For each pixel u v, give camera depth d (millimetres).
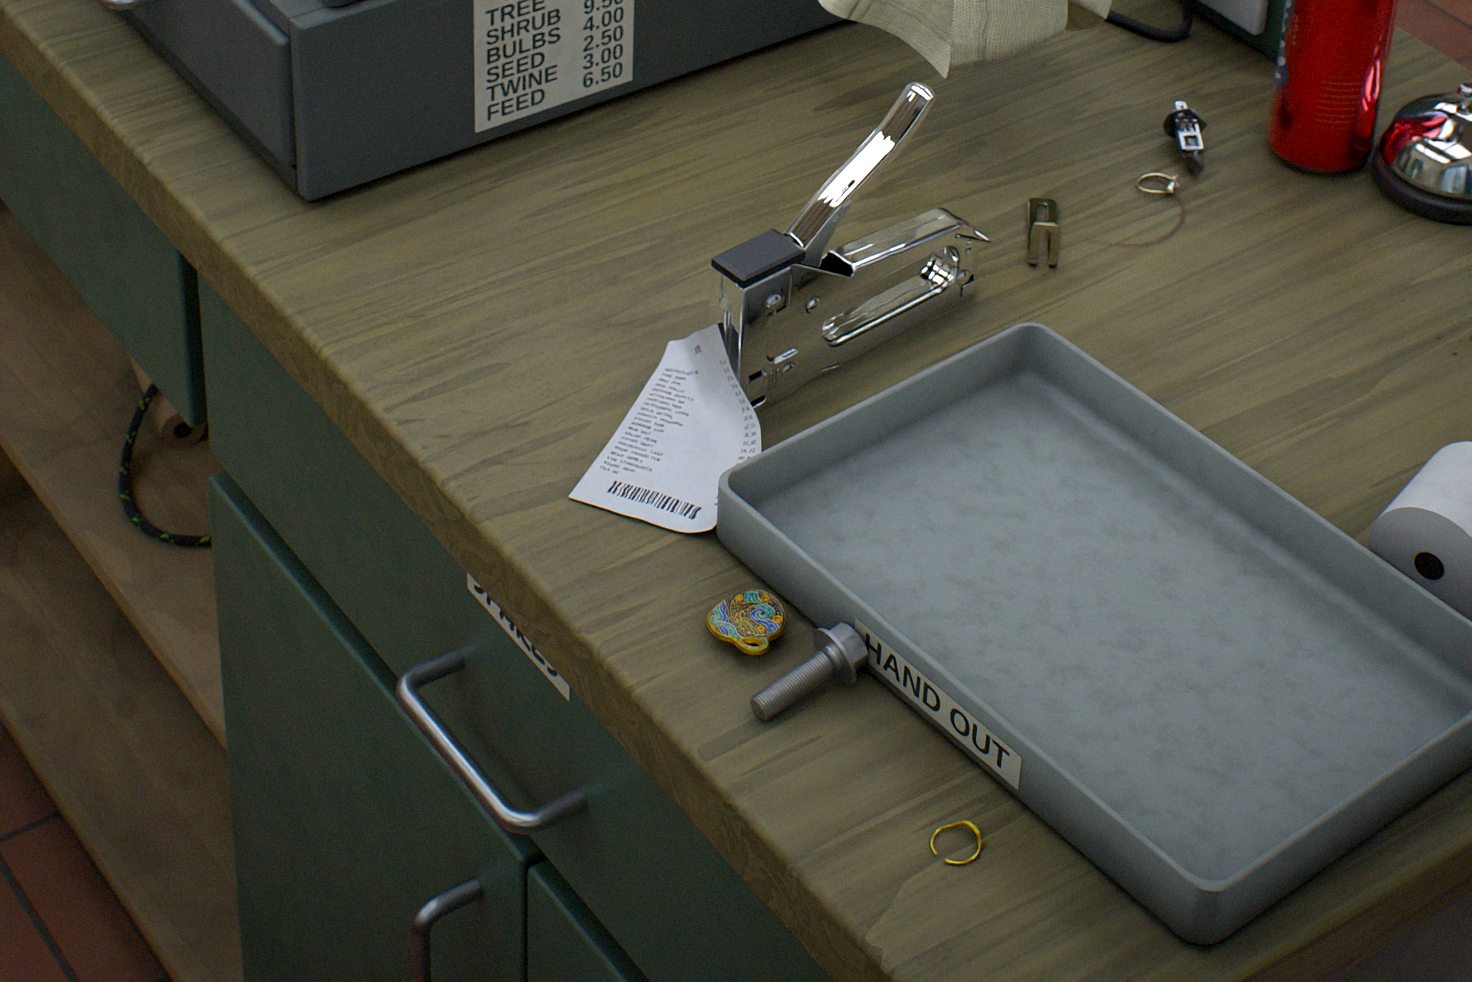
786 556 1239
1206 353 1419
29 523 2472
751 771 1169
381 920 1609
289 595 1588
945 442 1347
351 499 1470
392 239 1477
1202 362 1413
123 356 2160
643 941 1317
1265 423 1374
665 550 1281
